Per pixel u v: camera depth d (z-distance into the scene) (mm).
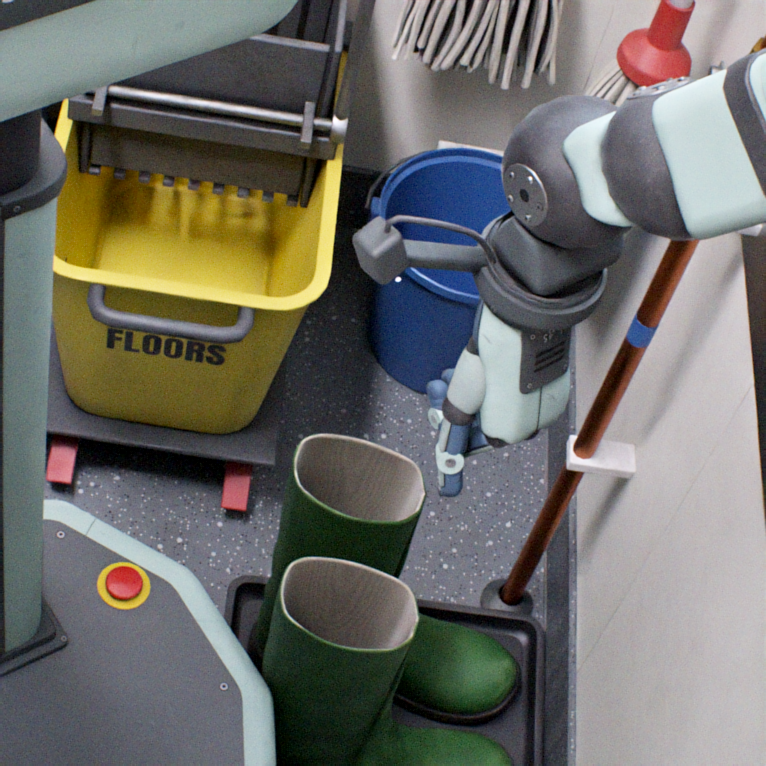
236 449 1845
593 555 1754
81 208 1822
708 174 676
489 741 1736
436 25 1778
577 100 779
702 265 1525
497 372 869
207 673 1507
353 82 1645
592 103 775
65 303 1655
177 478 1909
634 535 1611
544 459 2013
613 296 1845
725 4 1565
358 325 2079
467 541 1929
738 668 1258
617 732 1553
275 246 1996
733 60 1515
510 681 1782
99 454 1909
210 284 1961
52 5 615
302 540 1552
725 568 1329
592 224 772
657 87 715
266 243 2010
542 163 766
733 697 1258
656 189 706
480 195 2018
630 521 1634
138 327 1574
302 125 1673
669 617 1456
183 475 1913
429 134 2043
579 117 767
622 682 1566
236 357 1707
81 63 652
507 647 1855
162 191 2029
